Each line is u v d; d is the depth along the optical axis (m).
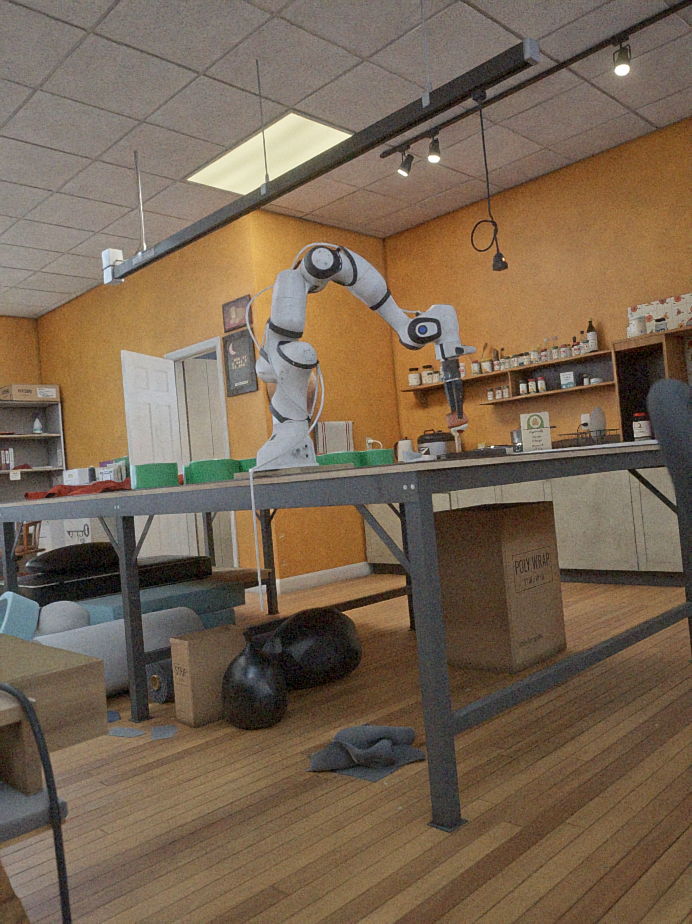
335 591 5.542
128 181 5.097
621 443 4.641
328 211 6.003
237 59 3.755
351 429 6.224
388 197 5.813
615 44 3.837
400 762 2.149
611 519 4.739
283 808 1.927
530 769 2.035
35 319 8.604
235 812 1.929
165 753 2.412
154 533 6.076
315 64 3.862
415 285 6.564
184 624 3.349
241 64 3.802
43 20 3.320
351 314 6.438
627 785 1.885
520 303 5.819
